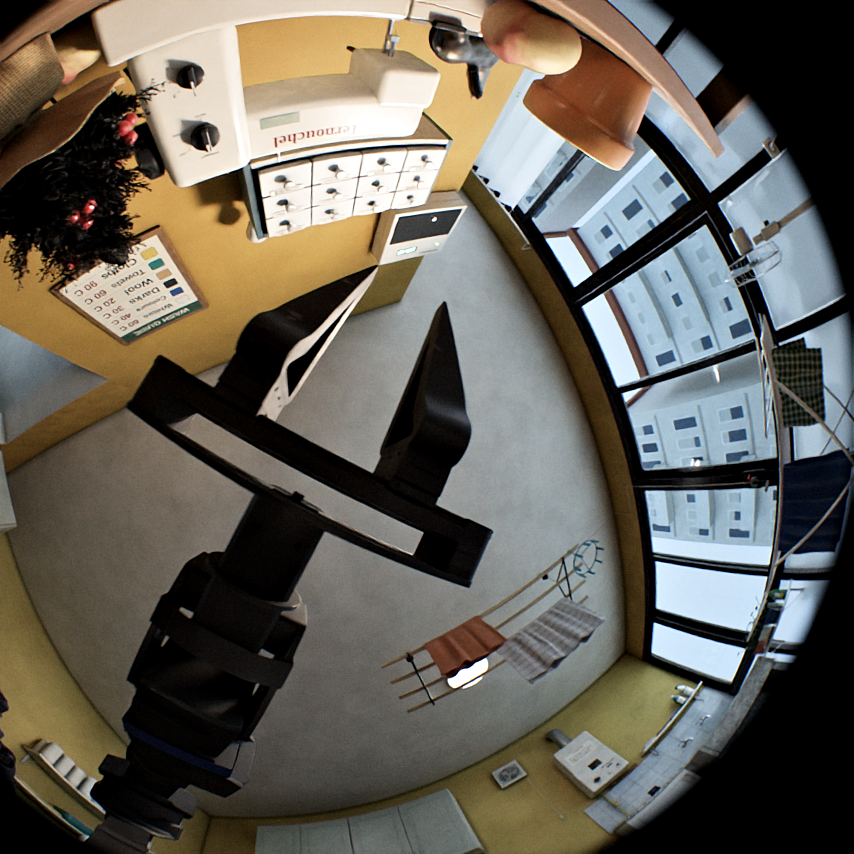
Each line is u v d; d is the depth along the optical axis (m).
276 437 0.105
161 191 0.531
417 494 0.107
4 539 1.217
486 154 1.526
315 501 1.607
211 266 0.893
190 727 0.069
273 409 0.127
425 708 1.427
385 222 0.962
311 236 0.965
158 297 0.881
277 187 0.515
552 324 1.924
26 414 1.105
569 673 1.535
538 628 1.237
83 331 0.815
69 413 1.244
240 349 0.107
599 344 1.593
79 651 1.206
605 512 1.783
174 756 0.067
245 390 0.106
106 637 1.282
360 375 1.744
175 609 0.089
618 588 1.696
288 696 1.373
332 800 1.147
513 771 1.036
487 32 0.096
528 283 1.981
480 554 0.105
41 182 0.076
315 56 0.338
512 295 1.966
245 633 0.091
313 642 1.465
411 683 1.460
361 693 1.422
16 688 0.545
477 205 2.061
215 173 0.297
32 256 0.435
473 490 1.705
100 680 1.182
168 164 0.251
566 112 0.156
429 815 0.775
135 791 0.073
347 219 0.942
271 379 0.109
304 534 0.104
